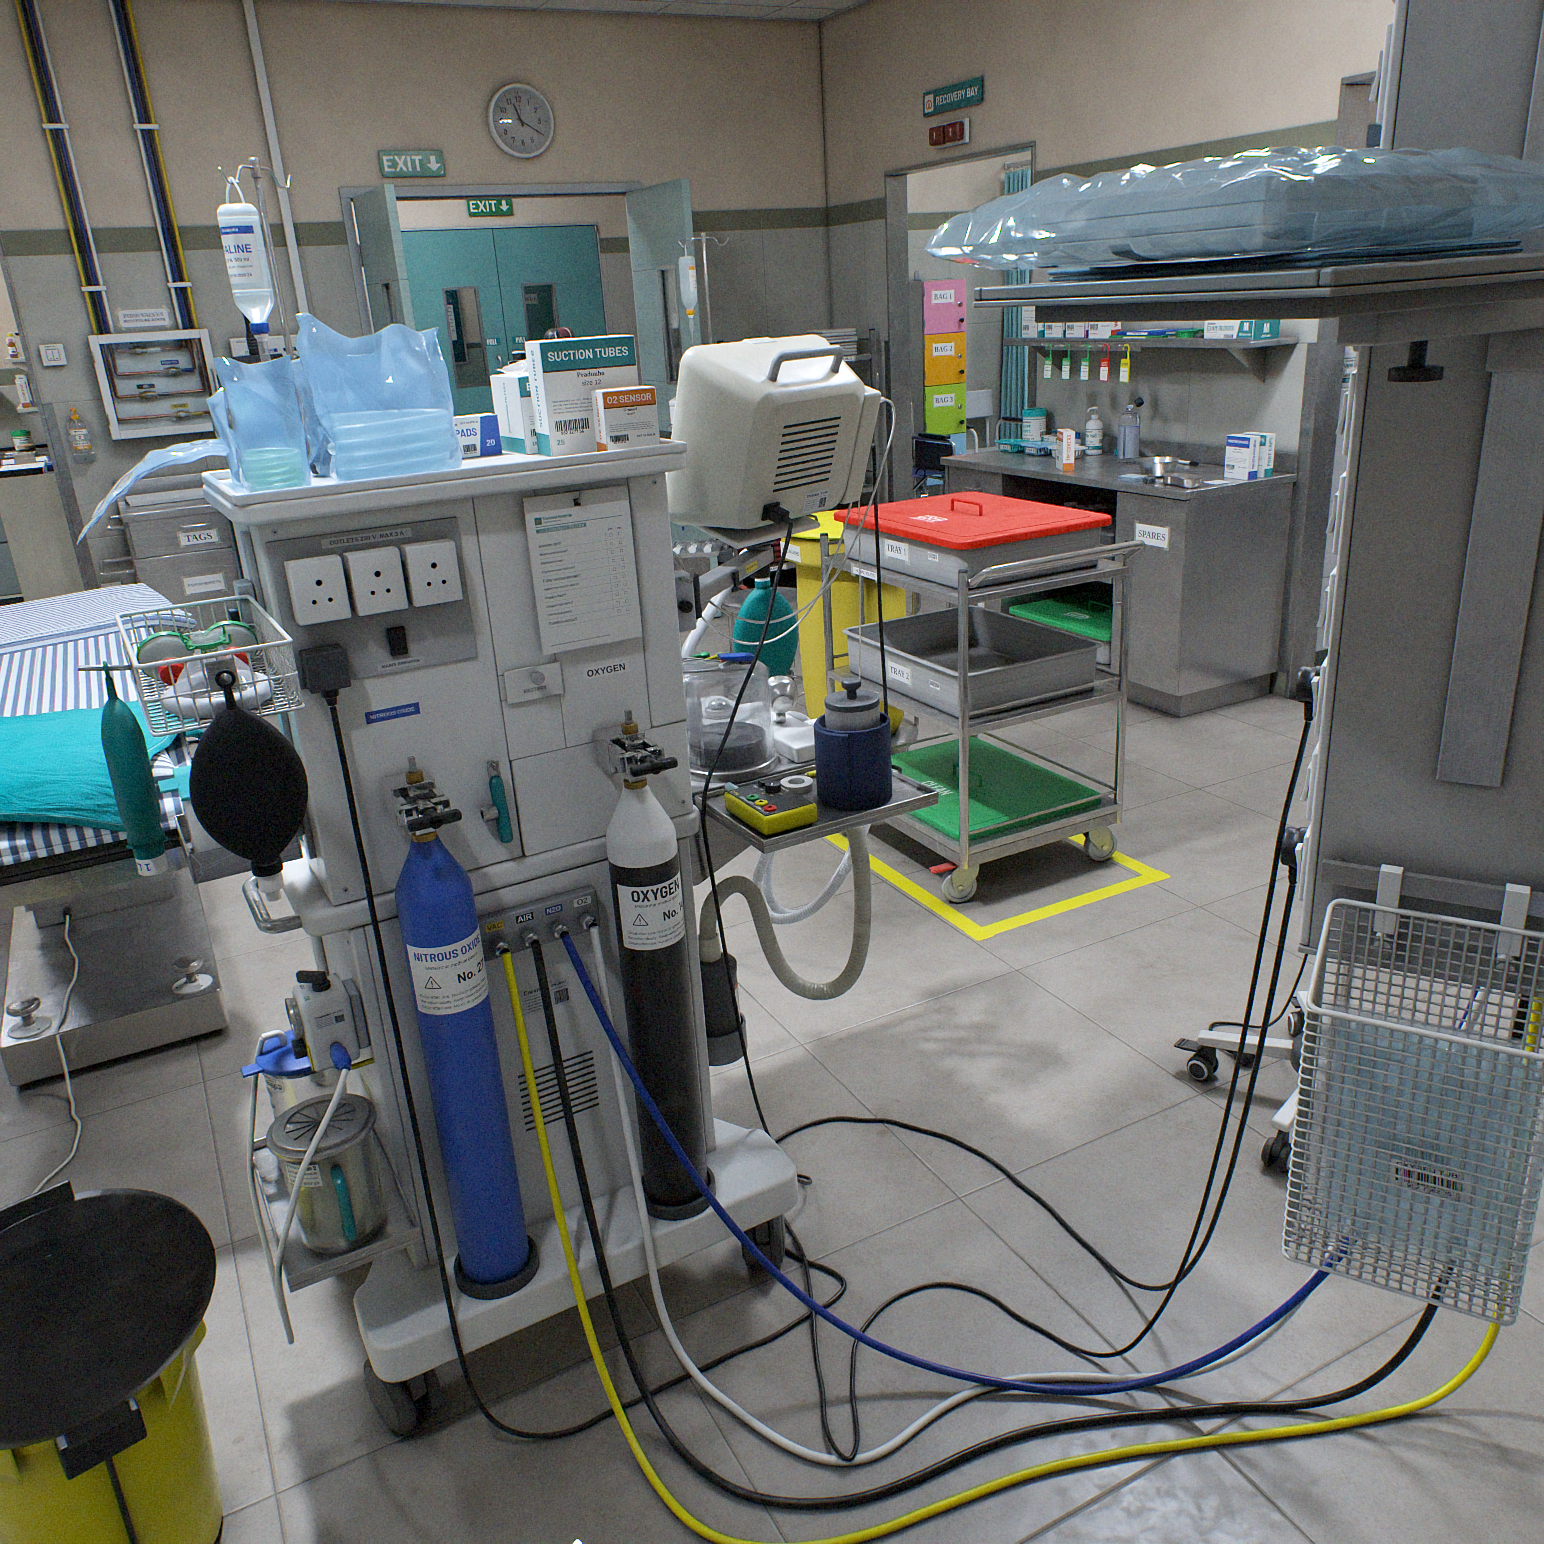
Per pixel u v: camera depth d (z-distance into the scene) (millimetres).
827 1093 2655
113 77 5364
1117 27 4930
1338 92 4168
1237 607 4672
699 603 1906
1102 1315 2049
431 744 1683
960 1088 2645
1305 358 4486
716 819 1916
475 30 5949
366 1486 1831
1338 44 4133
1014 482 5346
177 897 3471
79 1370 1411
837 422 2055
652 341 6565
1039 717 3297
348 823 1657
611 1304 1901
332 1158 1656
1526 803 1323
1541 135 1129
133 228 5544
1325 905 1467
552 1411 1934
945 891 3410
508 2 5879
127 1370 1460
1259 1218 2236
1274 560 4691
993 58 5583
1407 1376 1906
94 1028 2864
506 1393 1971
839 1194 2357
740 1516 1750
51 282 5463
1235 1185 2319
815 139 6870
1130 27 4873
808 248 7025
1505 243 1013
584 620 1726
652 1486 1803
